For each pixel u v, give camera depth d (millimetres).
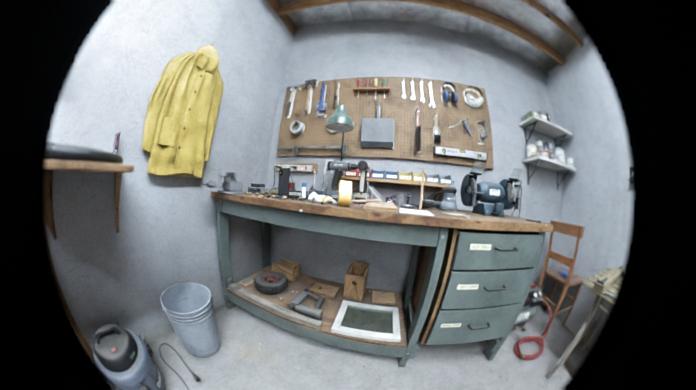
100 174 254
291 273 1278
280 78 1496
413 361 669
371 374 610
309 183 1441
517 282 467
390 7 1019
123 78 243
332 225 750
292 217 806
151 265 529
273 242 1556
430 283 624
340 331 756
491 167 998
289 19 1325
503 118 954
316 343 847
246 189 1308
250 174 1338
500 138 978
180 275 711
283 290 1095
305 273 1465
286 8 1090
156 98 448
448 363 583
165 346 401
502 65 886
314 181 1371
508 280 487
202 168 827
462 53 1017
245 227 1319
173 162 638
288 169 888
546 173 812
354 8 1131
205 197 930
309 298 1081
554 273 555
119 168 196
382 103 1236
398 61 1205
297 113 1445
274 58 1327
